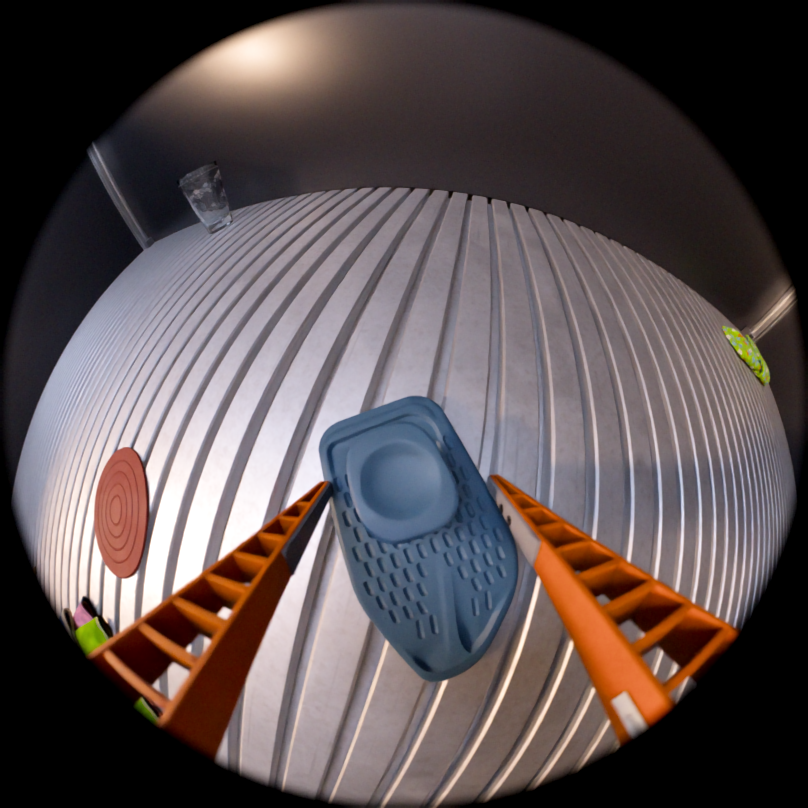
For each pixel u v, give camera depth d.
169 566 0.084
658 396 0.127
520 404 0.127
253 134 0.208
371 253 0.199
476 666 0.067
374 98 0.169
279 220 0.270
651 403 0.125
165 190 0.268
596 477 0.107
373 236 0.235
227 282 0.198
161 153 0.173
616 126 0.102
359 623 0.080
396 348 0.161
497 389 0.143
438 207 0.259
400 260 0.192
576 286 0.182
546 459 0.119
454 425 0.123
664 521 0.087
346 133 0.227
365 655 0.079
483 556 0.086
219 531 0.102
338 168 0.288
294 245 0.220
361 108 0.185
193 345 0.158
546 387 0.138
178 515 0.098
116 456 0.109
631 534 0.089
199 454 0.117
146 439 0.120
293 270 0.194
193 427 0.124
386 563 0.085
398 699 0.059
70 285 0.195
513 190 0.269
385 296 0.168
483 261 0.192
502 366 0.141
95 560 0.066
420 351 0.144
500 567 0.083
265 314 0.167
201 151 0.210
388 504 0.077
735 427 0.106
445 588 0.080
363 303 0.179
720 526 0.071
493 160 0.234
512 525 0.069
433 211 0.251
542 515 0.066
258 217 0.295
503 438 0.119
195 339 0.162
